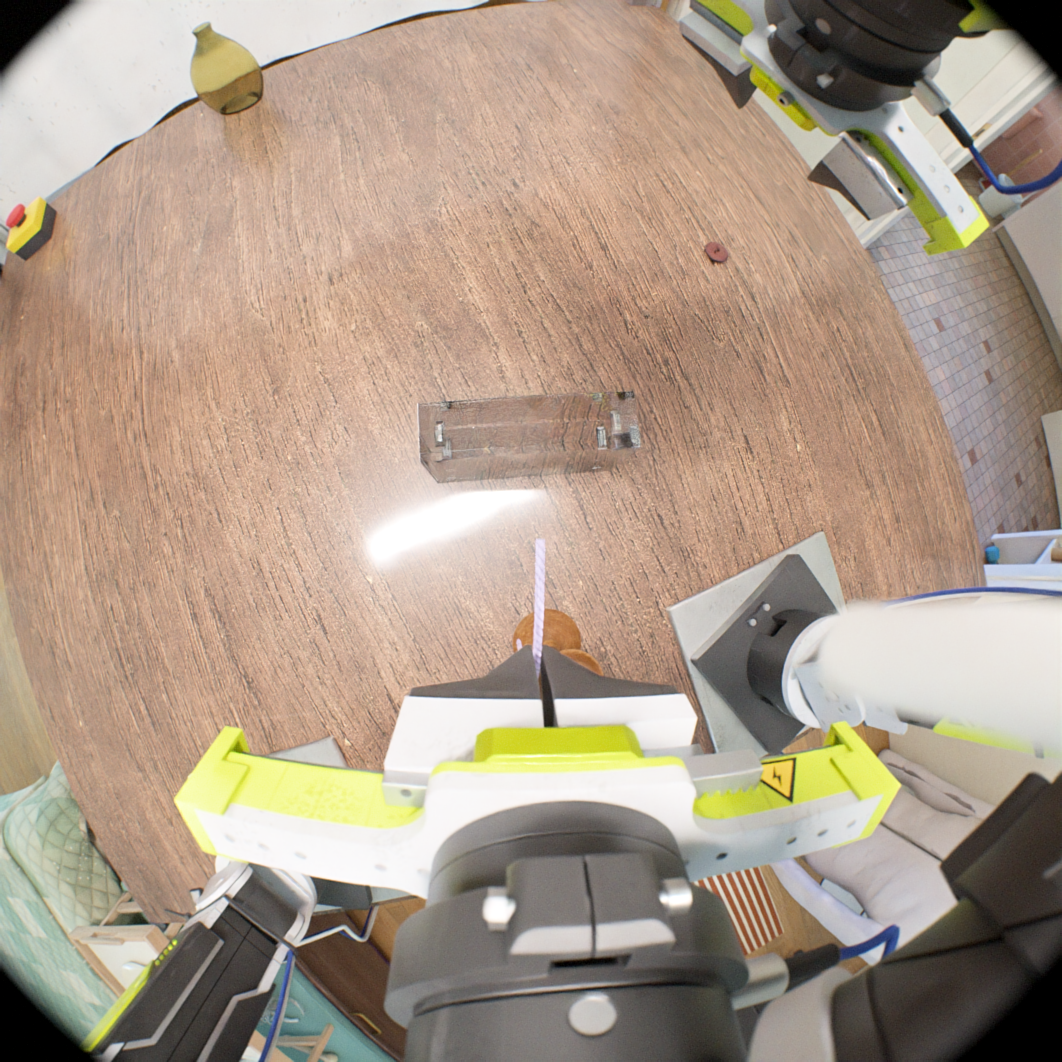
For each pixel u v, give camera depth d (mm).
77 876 559
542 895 52
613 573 422
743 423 440
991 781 763
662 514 428
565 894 52
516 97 456
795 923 1183
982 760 808
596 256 443
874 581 440
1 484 379
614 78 469
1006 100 289
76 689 374
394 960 58
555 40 470
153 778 375
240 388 411
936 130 467
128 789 370
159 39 293
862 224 797
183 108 459
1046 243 1177
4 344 389
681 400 437
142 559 393
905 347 466
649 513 428
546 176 447
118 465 396
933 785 917
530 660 167
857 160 132
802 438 444
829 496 442
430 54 456
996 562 1329
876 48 69
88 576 385
